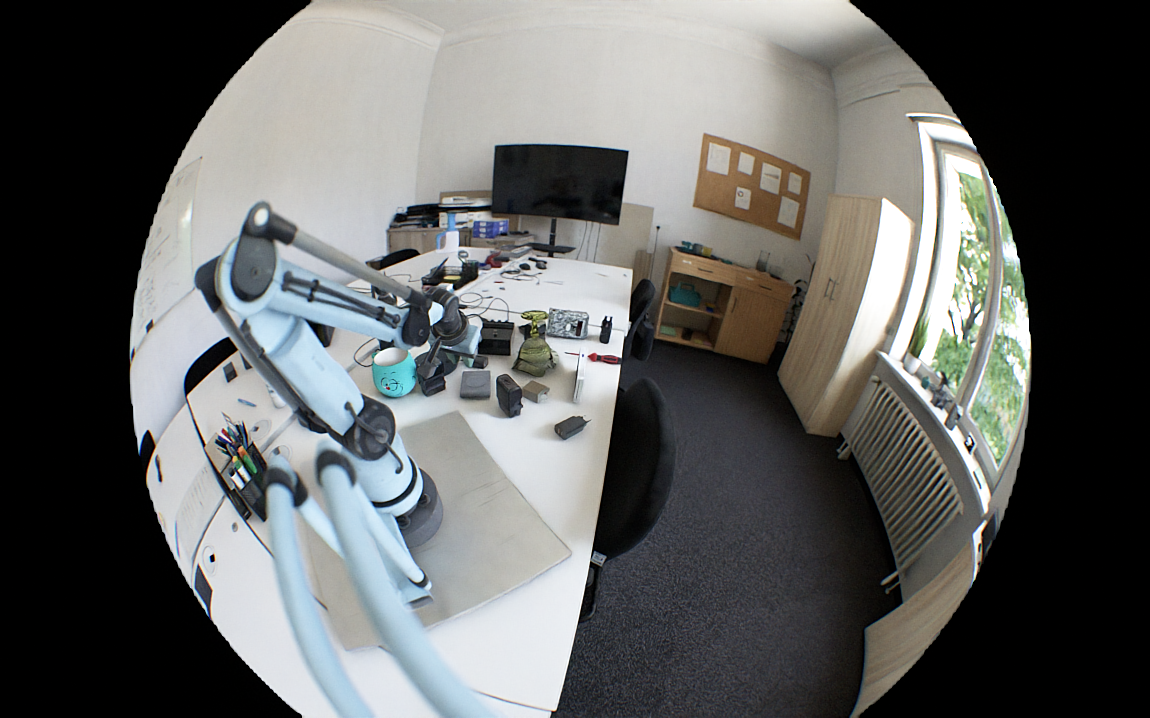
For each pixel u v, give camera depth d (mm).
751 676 520
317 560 278
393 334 338
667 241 2753
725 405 2127
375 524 178
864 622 504
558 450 642
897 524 787
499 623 310
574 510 514
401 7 767
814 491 1385
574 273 1923
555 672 250
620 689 566
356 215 2197
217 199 550
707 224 2578
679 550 1122
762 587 906
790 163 2006
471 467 546
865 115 1023
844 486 1389
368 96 1523
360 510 163
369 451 299
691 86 1884
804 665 466
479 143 2558
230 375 528
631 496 529
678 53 1689
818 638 567
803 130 1766
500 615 322
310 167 1386
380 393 707
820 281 1897
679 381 2352
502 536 431
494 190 2436
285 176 1167
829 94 1354
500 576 368
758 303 2430
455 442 595
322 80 877
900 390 1182
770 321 2476
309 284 188
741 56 1504
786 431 1898
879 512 1069
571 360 977
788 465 1593
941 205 617
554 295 1493
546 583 383
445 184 2843
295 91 689
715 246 2662
